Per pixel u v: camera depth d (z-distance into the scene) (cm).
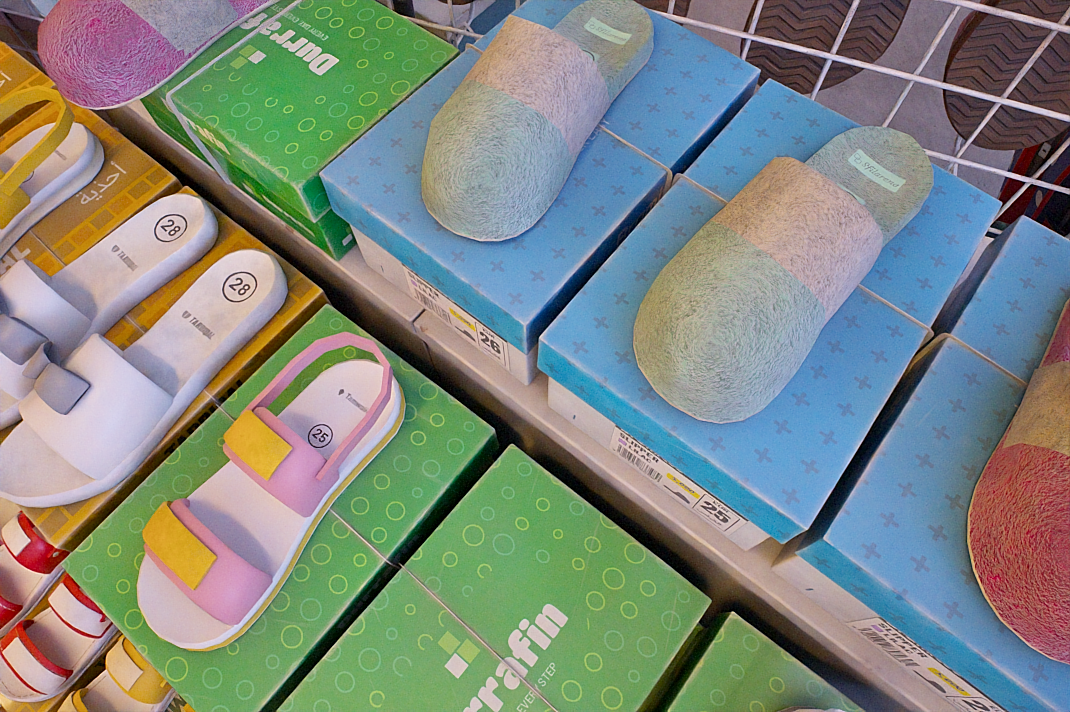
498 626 34.1
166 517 32.6
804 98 35.9
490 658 33.5
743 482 27.4
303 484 33.0
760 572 34.0
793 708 32.1
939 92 196.8
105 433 34.9
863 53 44.7
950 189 33.4
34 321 36.8
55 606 58.7
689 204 33.0
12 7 65.4
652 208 33.0
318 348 35.7
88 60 34.3
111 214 44.7
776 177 26.9
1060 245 32.0
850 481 28.5
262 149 35.5
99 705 59.6
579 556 35.5
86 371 34.8
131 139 57.7
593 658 33.5
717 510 32.4
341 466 35.8
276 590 34.5
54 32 34.0
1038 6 38.2
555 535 36.0
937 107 194.3
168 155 52.4
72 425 34.5
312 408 37.4
